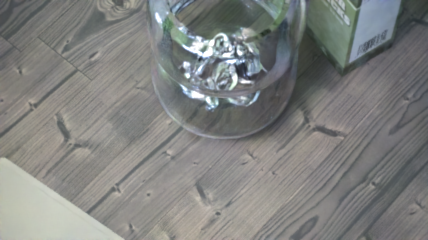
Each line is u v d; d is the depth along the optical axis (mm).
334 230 1071
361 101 1133
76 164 1101
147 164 1101
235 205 1082
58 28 1170
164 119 1123
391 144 1112
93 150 1108
